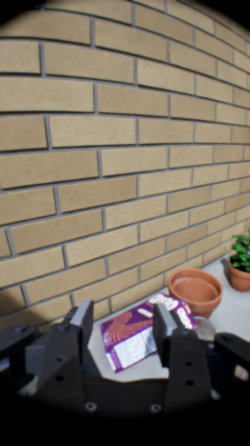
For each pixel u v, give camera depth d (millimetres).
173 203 631
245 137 770
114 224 530
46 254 449
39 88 359
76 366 51
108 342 378
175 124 558
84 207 472
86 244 500
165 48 478
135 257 602
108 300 590
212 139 659
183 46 510
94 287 546
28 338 73
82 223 479
